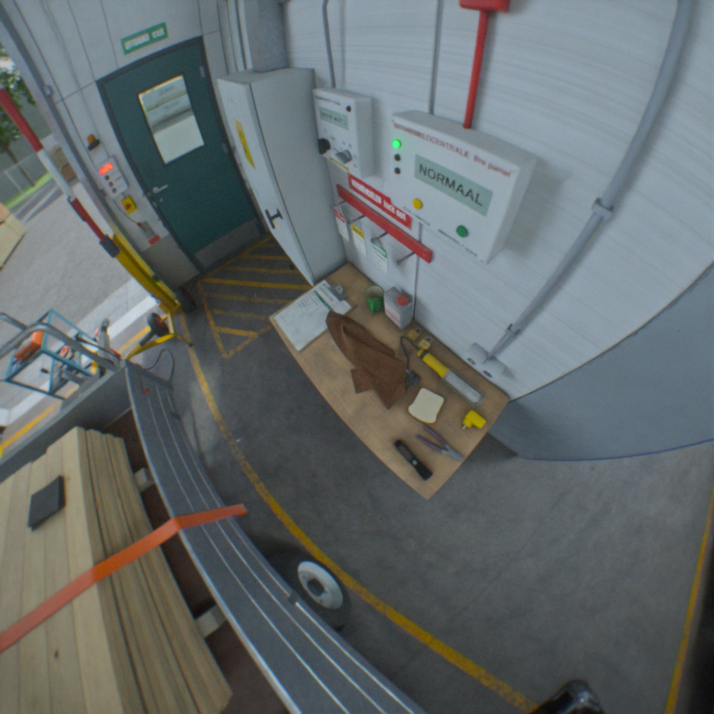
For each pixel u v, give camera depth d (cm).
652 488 79.3
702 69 12.2
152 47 79.6
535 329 53.6
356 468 114.8
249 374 148.0
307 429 128.6
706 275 21.2
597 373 45.0
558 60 24.5
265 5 49.9
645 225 26.7
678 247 23.8
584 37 20.5
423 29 34.2
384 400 76.2
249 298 194.1
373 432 69.2
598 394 47.4
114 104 77.0
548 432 75.5
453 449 66.3
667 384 31.1
